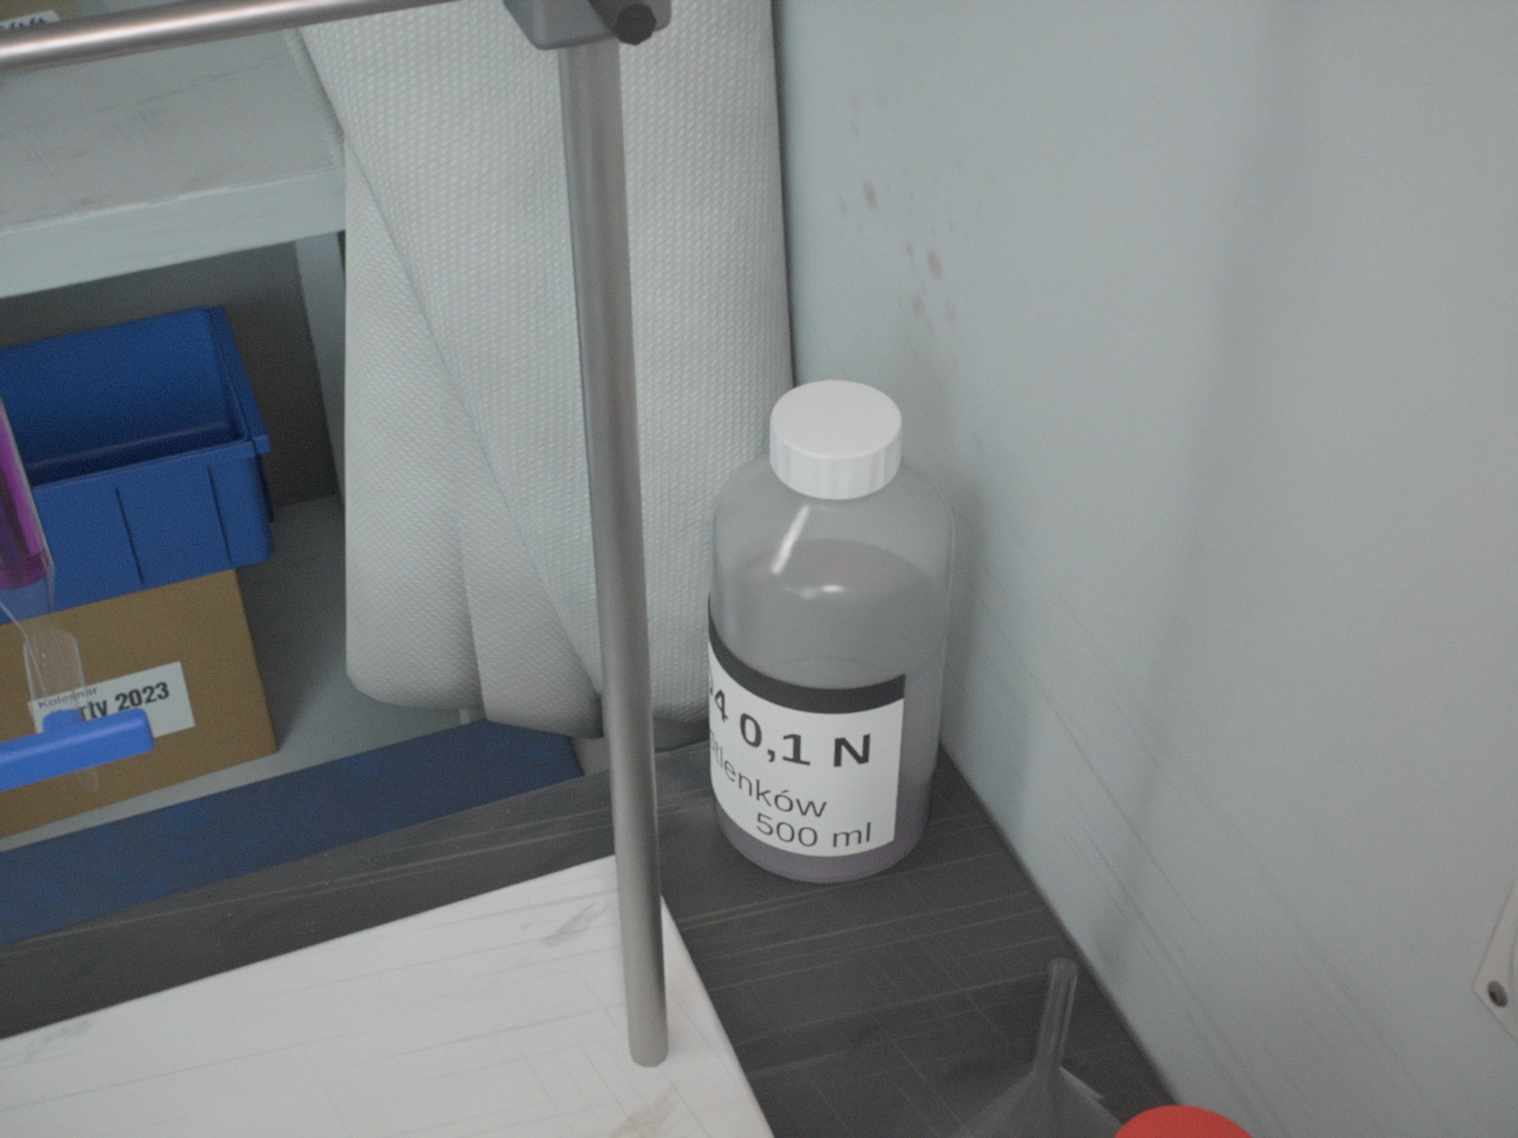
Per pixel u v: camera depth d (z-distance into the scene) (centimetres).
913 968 61.9
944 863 65.3
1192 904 54.5
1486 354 37.0
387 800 118.6
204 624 153.7
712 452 73.6
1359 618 43.2
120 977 61.6
